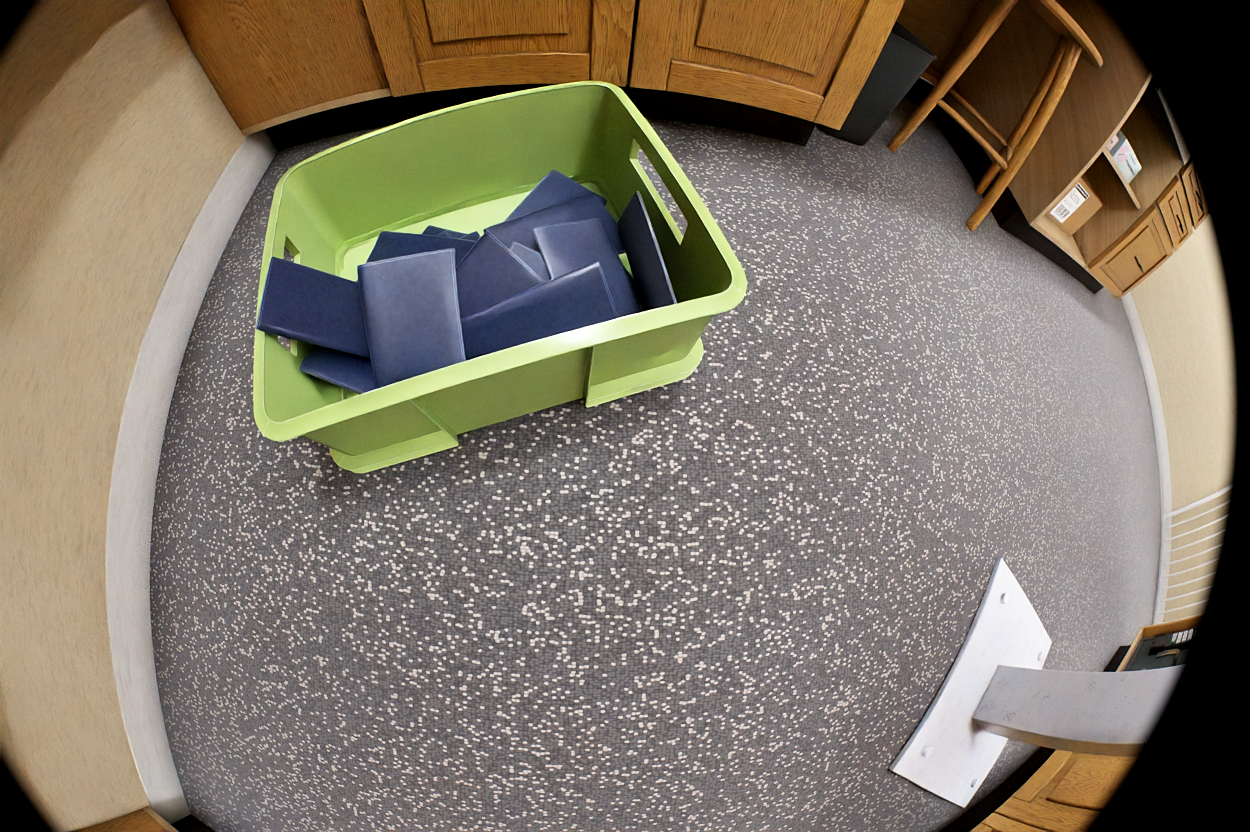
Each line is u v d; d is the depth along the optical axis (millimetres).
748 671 372
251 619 377
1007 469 432
